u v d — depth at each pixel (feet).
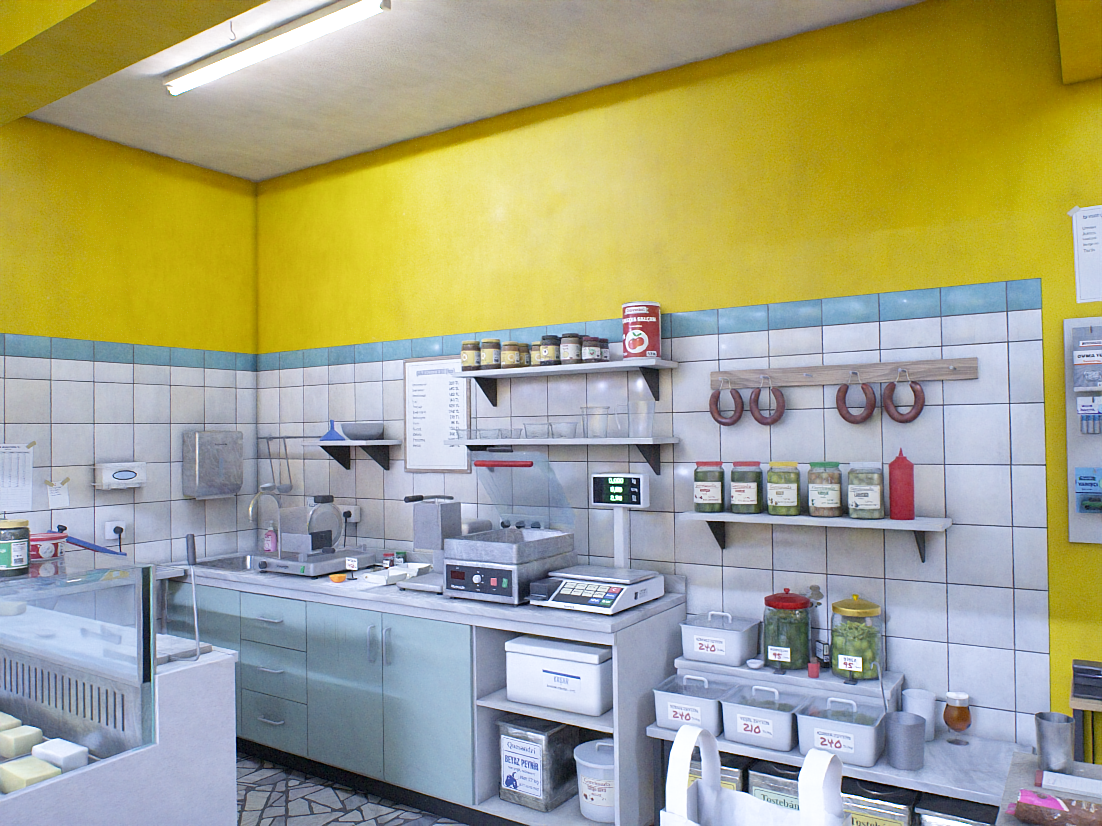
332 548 12.348
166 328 14.171
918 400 9.192
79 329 12.935
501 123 12.592
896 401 9.470
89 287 13.080
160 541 13.983
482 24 9.825
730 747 8.909
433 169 13.327
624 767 9.353
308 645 11.942
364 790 11.626
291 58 10.626
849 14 9.672
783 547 10.168
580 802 10.057
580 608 9.719
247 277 15.565
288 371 15.184
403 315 13.651
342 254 14.451
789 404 10.145
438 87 11.609
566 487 11.888
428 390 13.284
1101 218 8.398
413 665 10.834
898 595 9.436
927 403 9.289
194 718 7.443
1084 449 8.435
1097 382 8.120
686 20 9.790
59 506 12.610
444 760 10.534
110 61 7.746
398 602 10.899
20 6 7.370
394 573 12.169
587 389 11.713
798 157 10.116
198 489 14.189
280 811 11.050
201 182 14.788
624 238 11.421
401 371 13.652
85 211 13.047
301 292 15.024
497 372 11.728
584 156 11.784
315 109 12.318
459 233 13.020
